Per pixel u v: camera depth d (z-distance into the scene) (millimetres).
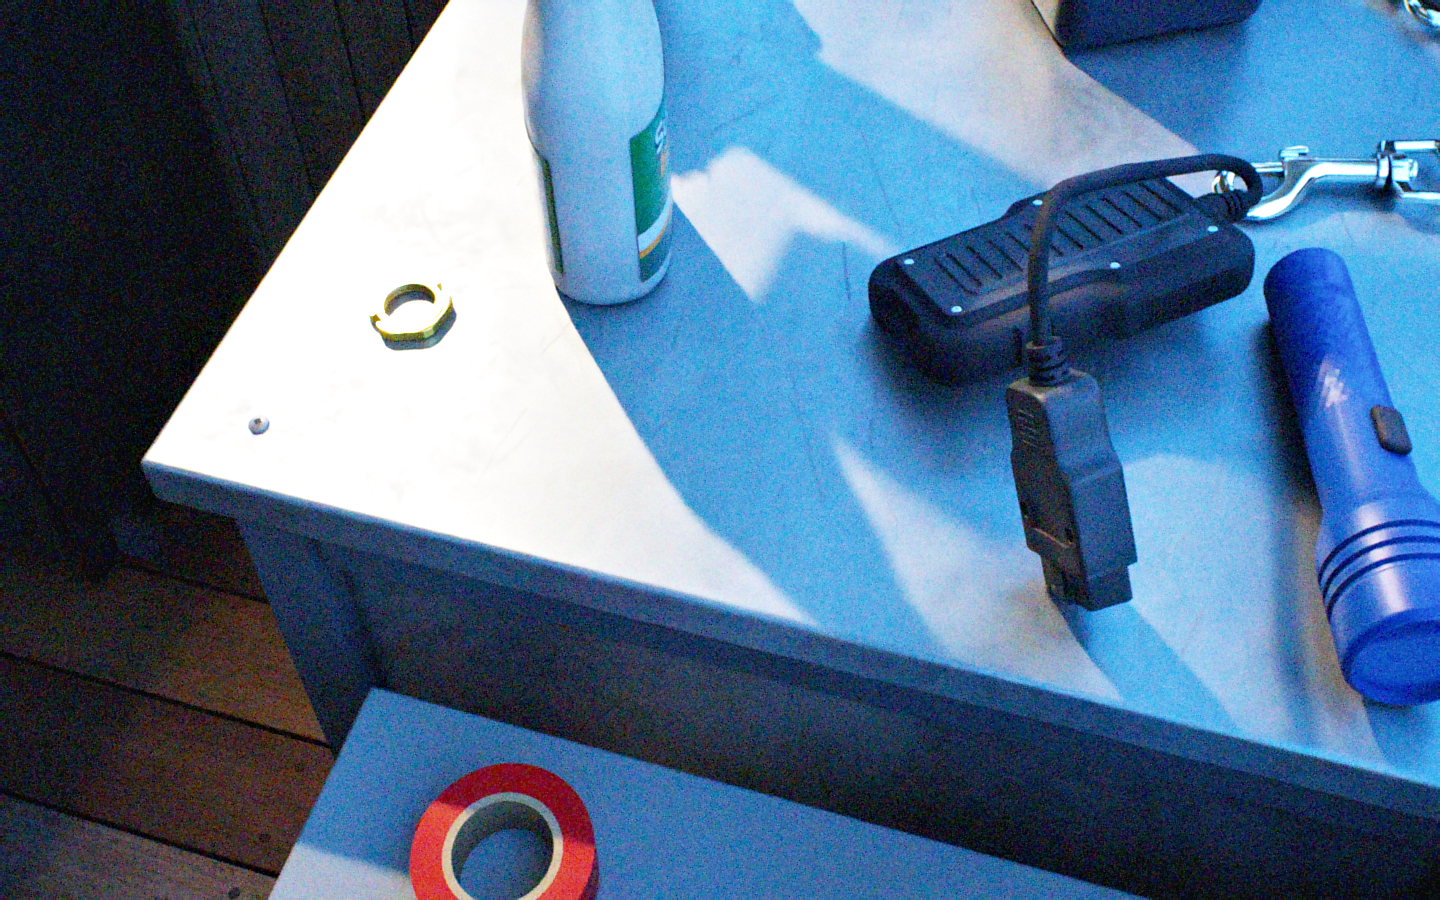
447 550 489
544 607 528
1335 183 578
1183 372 524
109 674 1625
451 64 650
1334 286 507
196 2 1635
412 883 474
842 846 499
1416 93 620
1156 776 489
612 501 493
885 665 461
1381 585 416
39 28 1432
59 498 1598
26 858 1489
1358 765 427
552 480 500
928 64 641
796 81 636
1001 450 503
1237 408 512
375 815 511
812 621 461
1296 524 480
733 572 474
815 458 503
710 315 548
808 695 536
